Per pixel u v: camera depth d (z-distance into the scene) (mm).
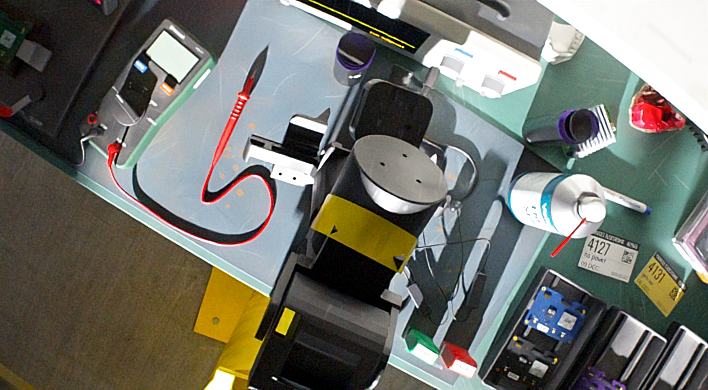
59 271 1436
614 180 721
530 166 711
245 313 1044
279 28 679
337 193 343
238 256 699
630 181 723
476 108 703
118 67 671
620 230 728
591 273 730
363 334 313
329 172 430
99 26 649
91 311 1451
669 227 732
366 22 603
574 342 732
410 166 345
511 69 546
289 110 688
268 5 676
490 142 705
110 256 1442
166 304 1461
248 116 686
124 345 1463
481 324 724
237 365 732
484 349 730
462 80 665
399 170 336
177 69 642
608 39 300
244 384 706
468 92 701
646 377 729
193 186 689
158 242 1446
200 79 657
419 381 1517
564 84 707
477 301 710
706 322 750
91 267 1441
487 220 713
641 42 294
